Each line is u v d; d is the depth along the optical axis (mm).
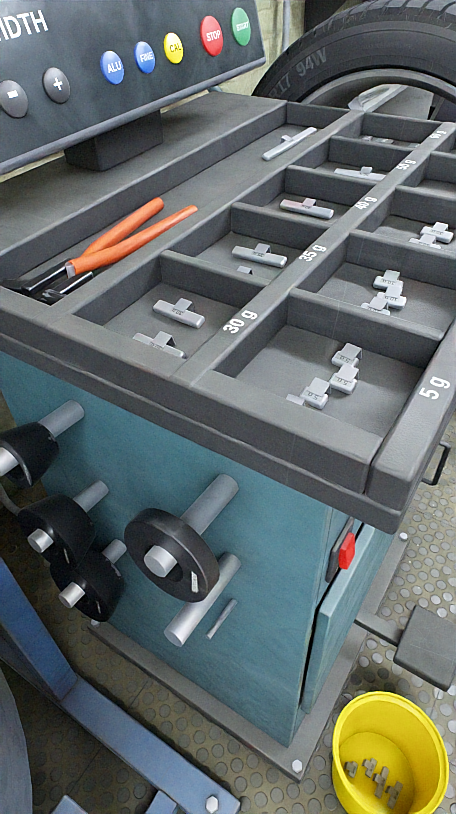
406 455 292
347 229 491
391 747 970
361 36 767
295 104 802
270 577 574
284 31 1643
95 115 516
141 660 1068
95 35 502
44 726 1019
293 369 397
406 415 314
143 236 531
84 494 655
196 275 461
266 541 531
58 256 538
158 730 1008
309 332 430
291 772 924
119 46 526
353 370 377
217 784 911
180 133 711
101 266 502
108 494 687
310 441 306
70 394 574
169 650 987
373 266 495
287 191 631
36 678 985
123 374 374
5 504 1366
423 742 880
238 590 643
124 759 943
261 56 709
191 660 946
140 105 558
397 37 744
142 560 463
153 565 430
